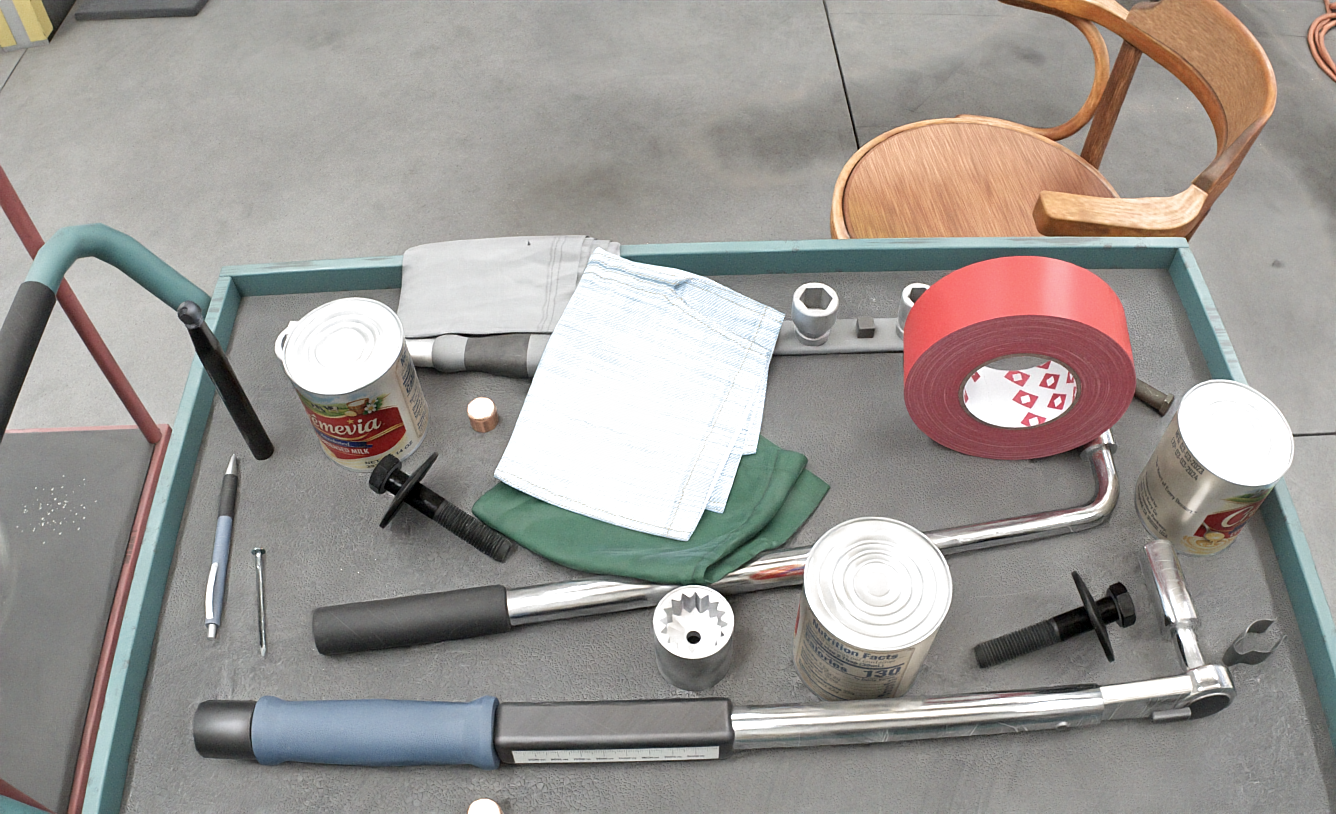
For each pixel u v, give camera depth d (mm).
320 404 670
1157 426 733
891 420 743
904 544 586
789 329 785
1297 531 649
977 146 1569
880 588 572
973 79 2388
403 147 2290
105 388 1916
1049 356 630
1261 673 618
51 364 1958
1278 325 1930
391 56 2501
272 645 653
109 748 586
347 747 579
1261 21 2574
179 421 729
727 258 814
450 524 677
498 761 597
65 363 1958
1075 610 619
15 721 1316
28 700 1335
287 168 2267
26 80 2566
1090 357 625
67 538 1490
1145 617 646
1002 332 619
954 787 589
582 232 2111
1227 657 618
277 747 581
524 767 605
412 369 709
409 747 579
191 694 633
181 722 622
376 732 579
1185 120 2304
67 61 2602
